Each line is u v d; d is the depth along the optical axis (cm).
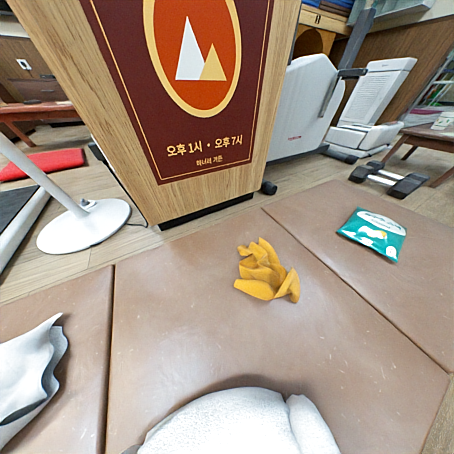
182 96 29.6
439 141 70.3
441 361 26.4
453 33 117.9
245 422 17.3
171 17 22.6
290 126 71.7
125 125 28.2
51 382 23.8
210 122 35.6
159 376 25.1
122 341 28.5
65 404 22.9
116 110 26.2
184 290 35.8
